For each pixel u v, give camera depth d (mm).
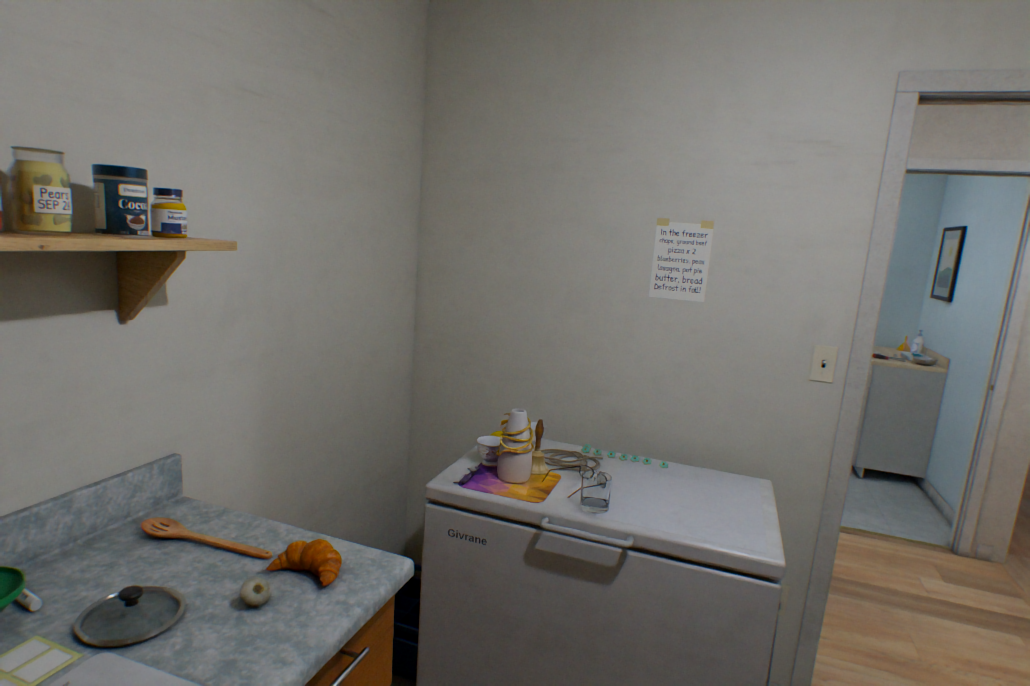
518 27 2104
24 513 1082
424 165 2301
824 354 1921
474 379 2362
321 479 1957
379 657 1212
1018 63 1653
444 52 2208
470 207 2263
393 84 2052
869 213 1827
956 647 2534
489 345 2319
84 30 1090
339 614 1025
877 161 1800
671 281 2054
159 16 1223
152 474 1325
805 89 1837
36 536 1105
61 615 970
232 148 1443
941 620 2721
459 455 2434
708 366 2054
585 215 2121
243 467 1616
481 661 1758
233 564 1149
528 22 2090
